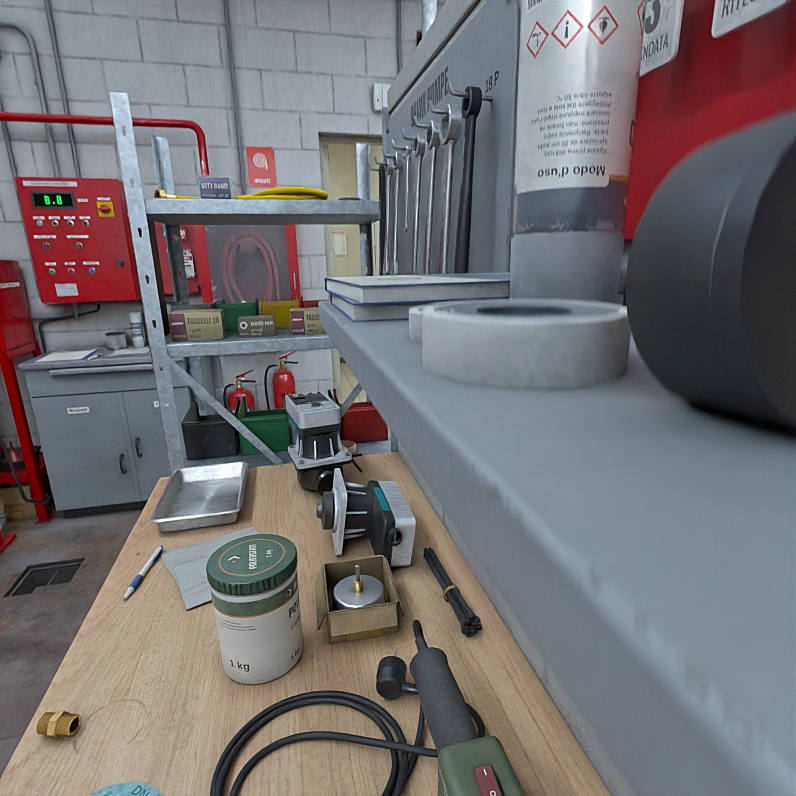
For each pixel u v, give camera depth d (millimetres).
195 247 2933
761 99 273
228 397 3099
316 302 1414
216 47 2710
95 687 624
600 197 267
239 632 599
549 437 119
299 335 1277
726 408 126
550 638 78
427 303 345
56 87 2589
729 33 289
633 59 255
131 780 512
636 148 369
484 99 593
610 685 64
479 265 674
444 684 466
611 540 76
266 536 674
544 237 277
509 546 91
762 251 98
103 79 2627
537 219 278
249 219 1291
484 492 101
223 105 2789
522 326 157
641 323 128
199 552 897
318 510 902
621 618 61
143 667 653
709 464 103
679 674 53
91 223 2616
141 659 666
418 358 213
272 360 3226
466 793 360
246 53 2750
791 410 108
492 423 130
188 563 865
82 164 2703
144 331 2997
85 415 2653
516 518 87
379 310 338
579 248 273
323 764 524
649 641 57
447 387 166
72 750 544
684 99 323
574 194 266
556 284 281
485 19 595
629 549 74
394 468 1251
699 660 54
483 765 379
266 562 616
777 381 105
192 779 512
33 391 2563
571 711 556
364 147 1522
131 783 507
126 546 930
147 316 1140
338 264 6441
